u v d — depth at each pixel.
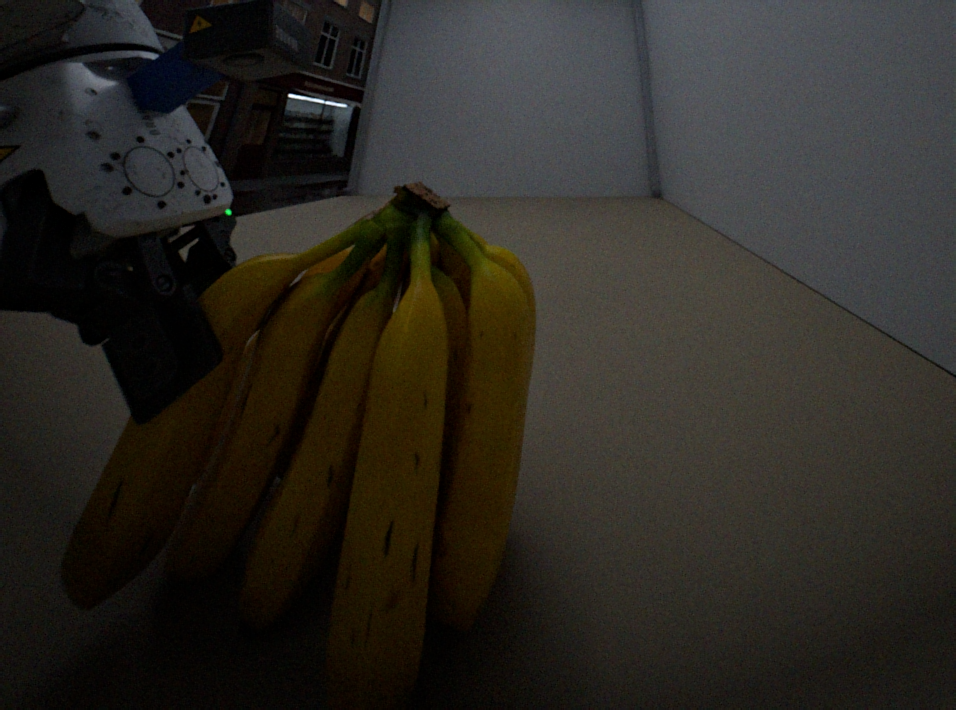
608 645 0.122
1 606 0.127
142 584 0.137
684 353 0.313
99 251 0.149
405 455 0.120
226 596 0.135
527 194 1.365
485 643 0.123
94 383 0.258
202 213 0.185
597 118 1.470
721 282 0.477
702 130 0.854
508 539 0.160
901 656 0.115
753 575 0.142
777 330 0.345
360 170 1.425
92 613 0.127
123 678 0.111
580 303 0.425
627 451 0.209
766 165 0.556
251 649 0.119
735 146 0.670
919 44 0.294
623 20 1.640
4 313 0.357
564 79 1.543
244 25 0.192
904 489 0.176
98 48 0.207
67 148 0.139
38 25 0.149
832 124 0.405
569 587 0.140
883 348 0.303
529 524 0.166
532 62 1.580
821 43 0.423
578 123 1.465
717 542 0.156
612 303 0.424
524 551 0.154
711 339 0.335
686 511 0.171
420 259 0.167
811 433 0.216
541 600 0.136
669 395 0.259
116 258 0.142
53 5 0.147
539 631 0.126
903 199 0.310
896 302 0.315
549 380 0.280
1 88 0.143
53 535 0.153
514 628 0.127
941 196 0.275
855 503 0.170
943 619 0.124
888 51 0.326
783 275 0.490
